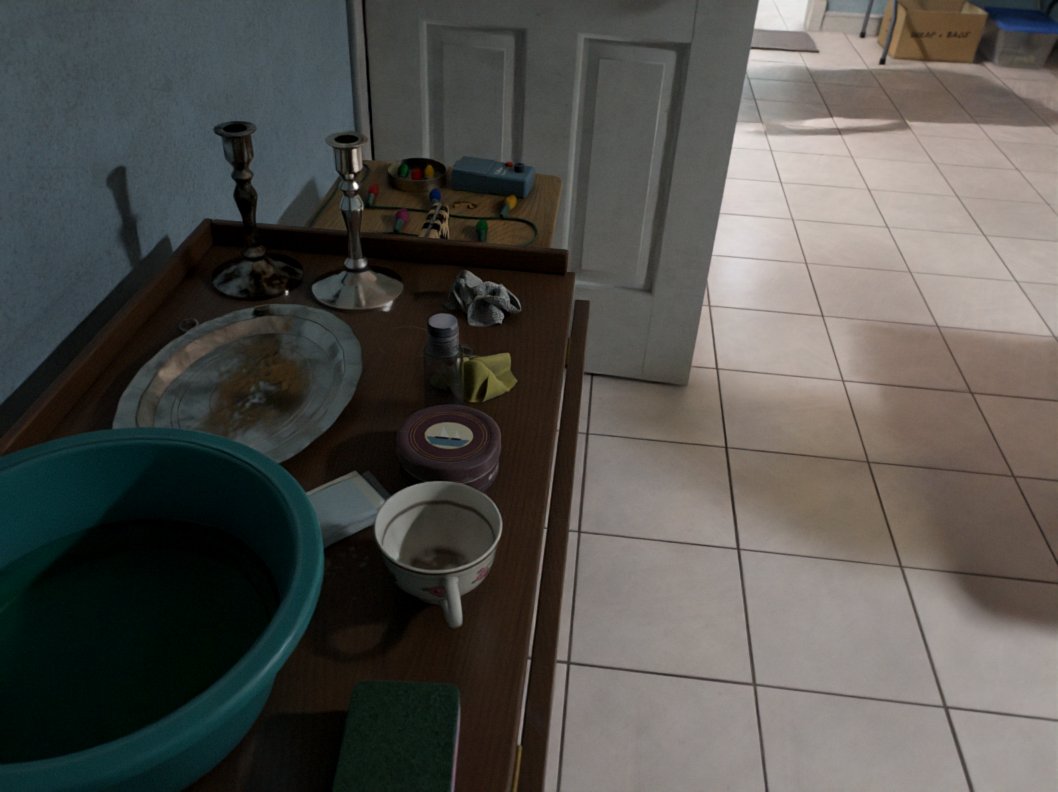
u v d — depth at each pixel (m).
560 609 0.652
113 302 0.955
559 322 0.936
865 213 3.016
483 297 0.919
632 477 1.885
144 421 0.766
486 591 0.638
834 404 2.125
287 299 0.953
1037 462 1.978
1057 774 1.369
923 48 4.519
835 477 1.911
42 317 0.833
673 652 1.526
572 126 1.826
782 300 2.517
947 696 1.475
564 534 0.713
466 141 1.887
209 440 0.605
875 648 1.549
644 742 1.386
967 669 1.521
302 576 0.512
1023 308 2.533
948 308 2.516
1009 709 1.460
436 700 0.528
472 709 0.560
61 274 0.857
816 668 1.510
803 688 1.477
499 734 0.547
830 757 1.378
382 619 0.614
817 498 1.855
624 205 1.906
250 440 0.760
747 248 2.770
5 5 0.741
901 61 4.535
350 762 0.494
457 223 1.343
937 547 1.753
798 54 4.566
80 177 0.872
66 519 0.608
